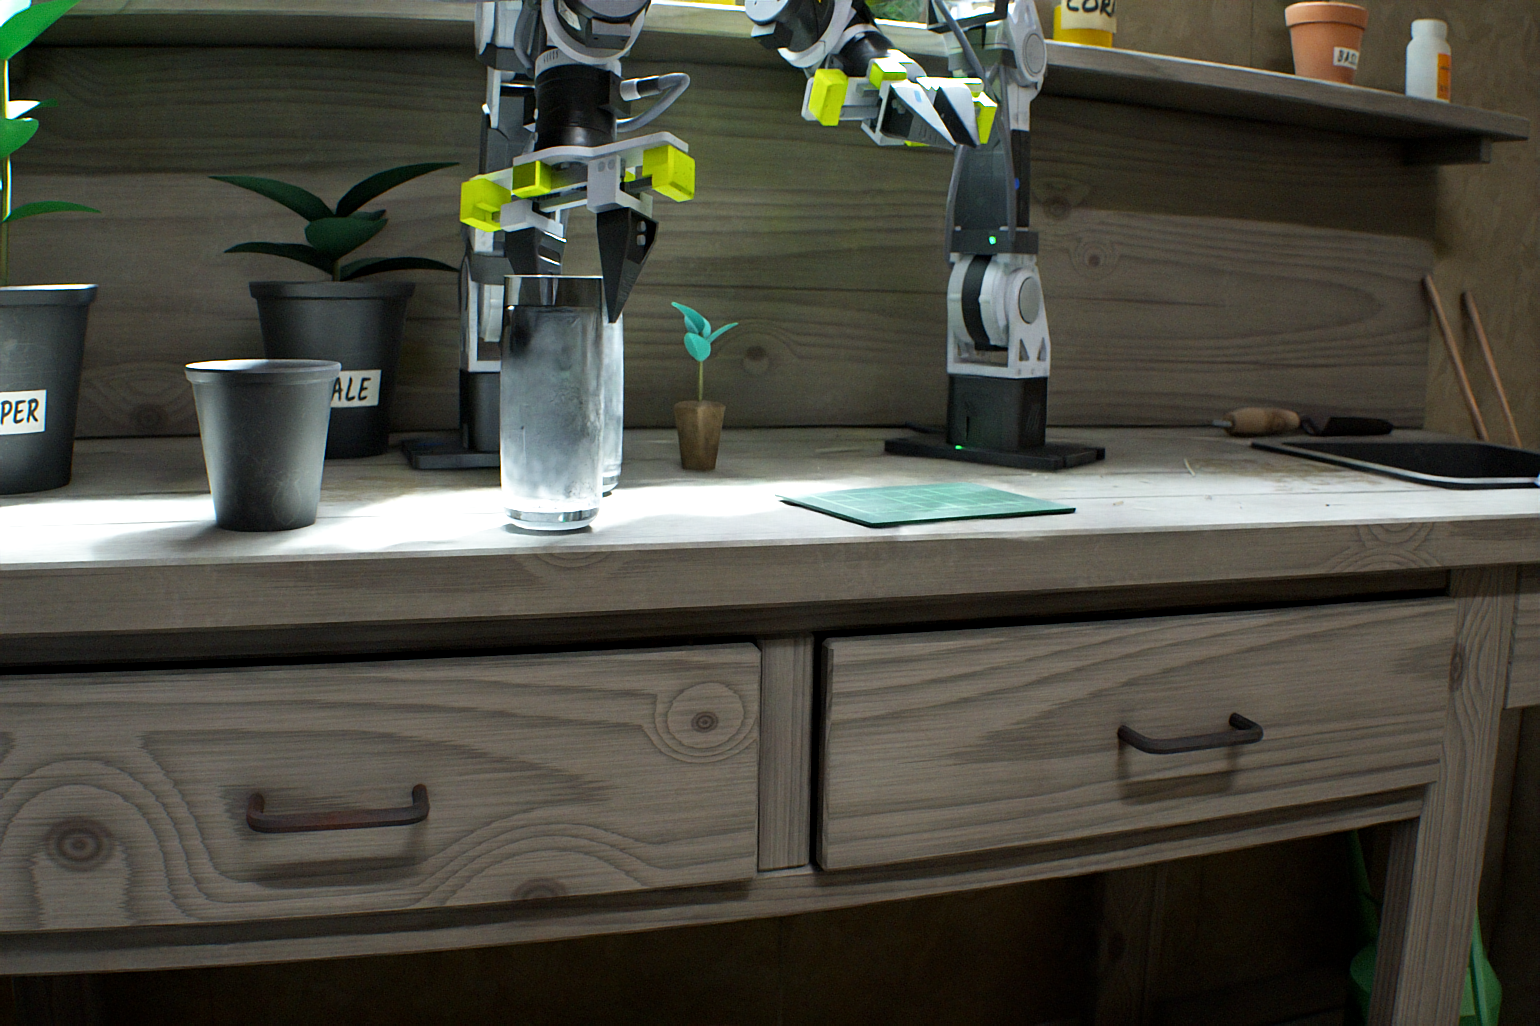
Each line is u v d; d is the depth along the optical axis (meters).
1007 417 1.244
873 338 1.506
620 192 0.836
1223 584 0.996
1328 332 1.704
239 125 1.265
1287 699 1.009
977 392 1.258
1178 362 1.636
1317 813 1.059
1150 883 1.629
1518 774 1.969
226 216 1.273
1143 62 1.381
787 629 0.891
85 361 1.248
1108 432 1.562
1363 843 1.760
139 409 1.272
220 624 0.747
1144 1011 1.656
